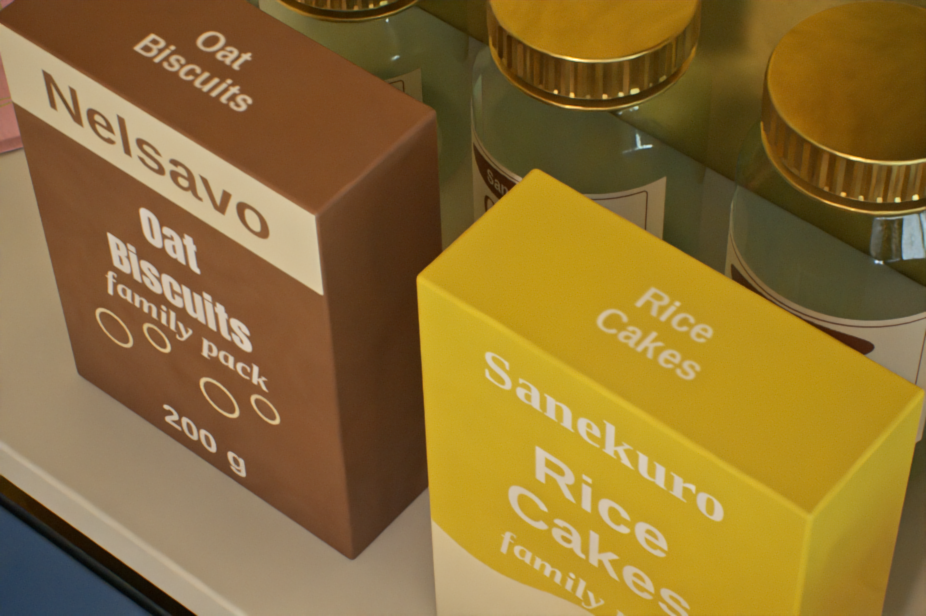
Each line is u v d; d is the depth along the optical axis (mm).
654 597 591
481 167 707
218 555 699
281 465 686
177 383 697
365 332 631
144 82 610
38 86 634
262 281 621
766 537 539
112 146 628
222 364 669
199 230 626
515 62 667
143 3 628
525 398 570
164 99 606
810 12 715
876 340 644
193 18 624
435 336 580
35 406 735
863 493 545
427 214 626
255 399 669
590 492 579
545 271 568
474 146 709
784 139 615
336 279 604
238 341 653
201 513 709
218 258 629
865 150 602
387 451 677
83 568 1305
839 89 615
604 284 565
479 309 561
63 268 697
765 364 549
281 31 621
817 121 608
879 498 558
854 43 626
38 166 665
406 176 606
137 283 671
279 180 588
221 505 710
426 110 602
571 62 654
